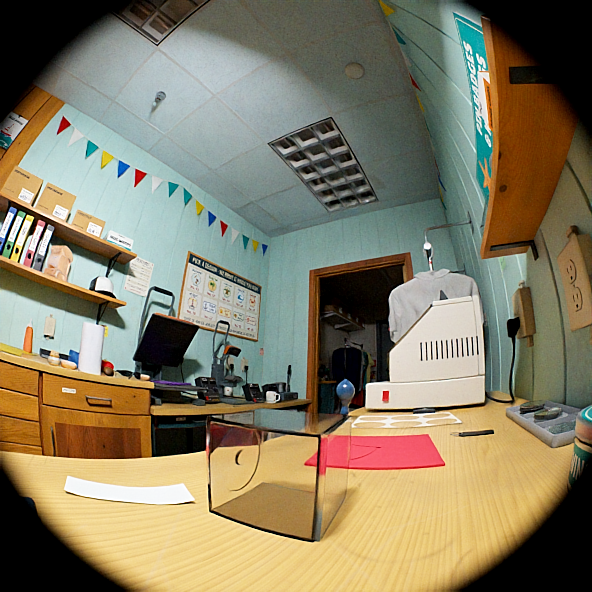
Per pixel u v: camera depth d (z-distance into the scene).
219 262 2.607
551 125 0.135
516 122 0.159
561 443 0.125
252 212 2.916
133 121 1.500
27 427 0.524
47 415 0.634
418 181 2.196
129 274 1.722
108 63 0.894
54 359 0.747
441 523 0.097
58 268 1.081
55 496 0.072
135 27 0.703
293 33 0.956
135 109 1.387
